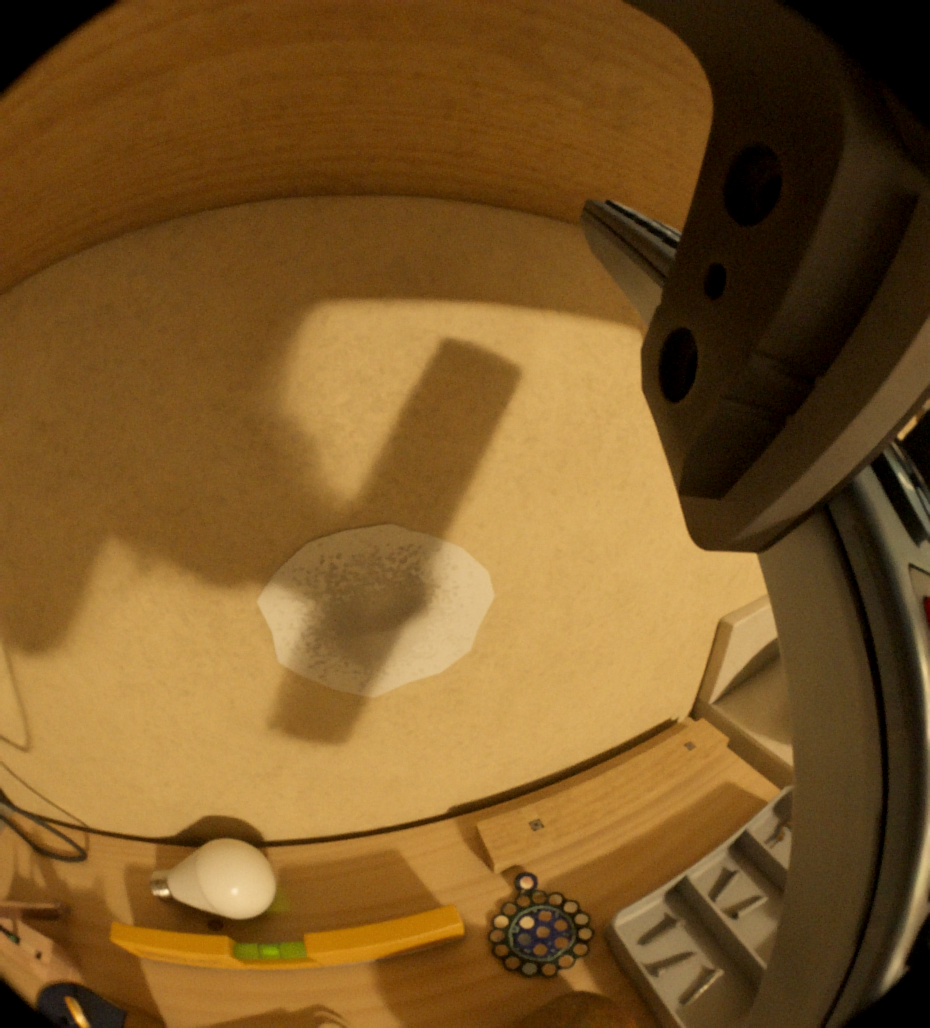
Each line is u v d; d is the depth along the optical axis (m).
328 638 0.185
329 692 0.195
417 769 0.229
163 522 0.147
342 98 0.064
